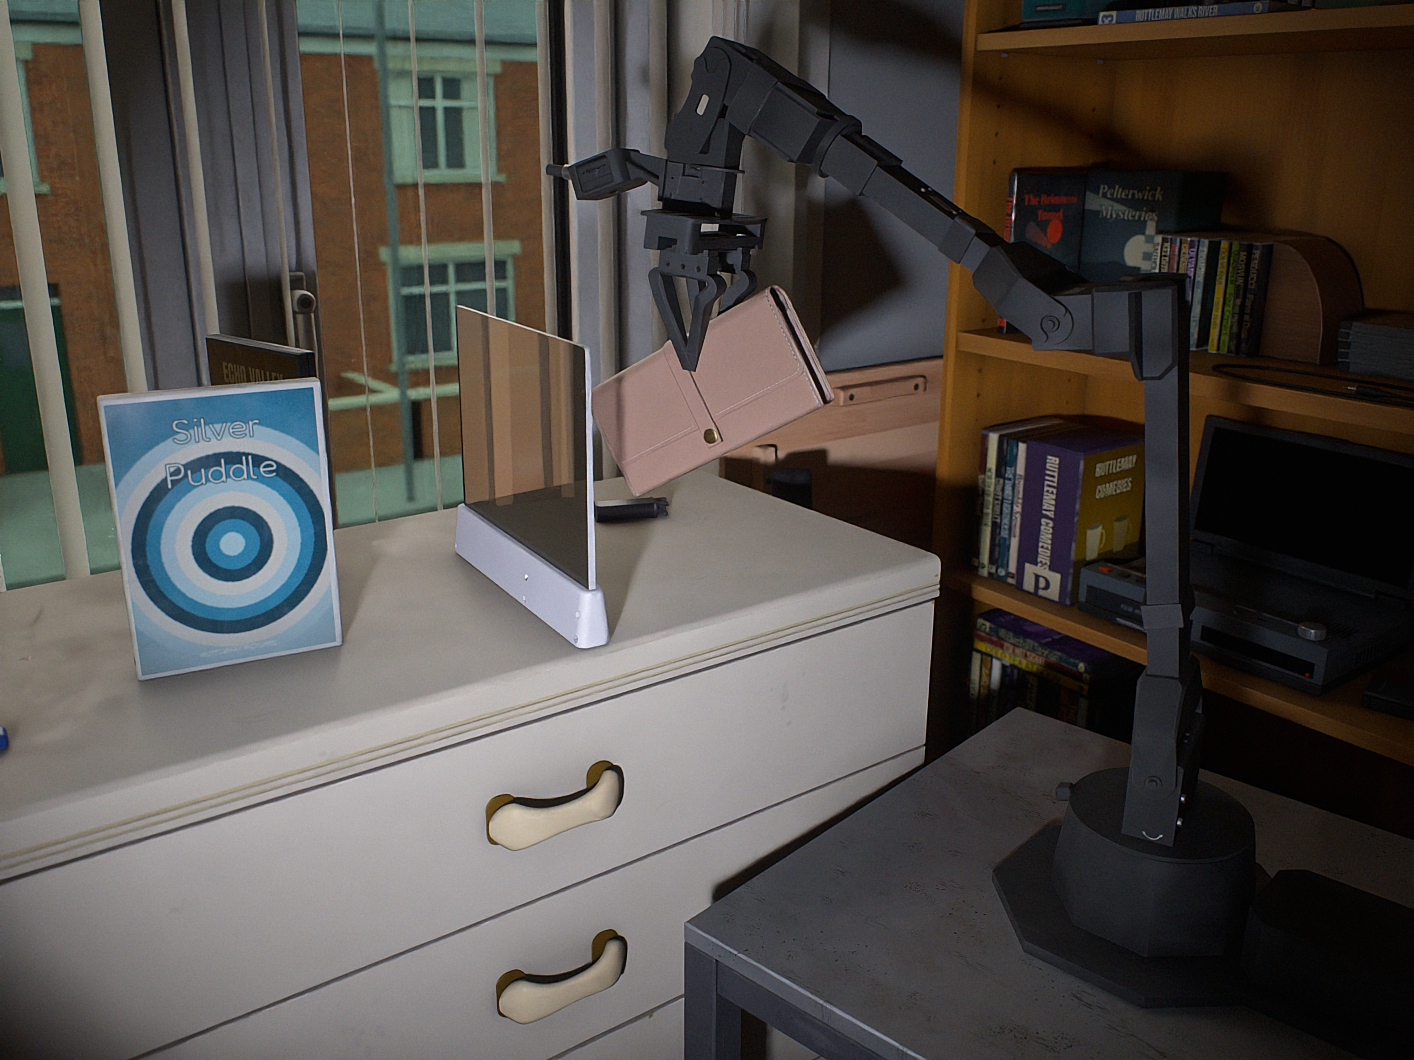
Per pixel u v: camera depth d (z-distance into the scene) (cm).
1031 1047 74.4
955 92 159.3
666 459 96.1
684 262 87.5
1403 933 76.4
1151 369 75.7
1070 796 87.0
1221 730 162.5
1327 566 142.2
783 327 87.5
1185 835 82.1
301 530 83.2
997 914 87.2
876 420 160.7
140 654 80.3
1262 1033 75.5
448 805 81.9
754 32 146.9
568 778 87.5
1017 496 152.8
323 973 79.2
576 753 87.4
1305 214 141.7
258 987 76.5
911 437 165.6
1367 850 95.1
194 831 71.6
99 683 80.5
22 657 84.4
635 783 91.4
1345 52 134.9
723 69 84.8
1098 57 151.4
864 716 105.4
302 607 84.7
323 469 82.9
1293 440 144.6
